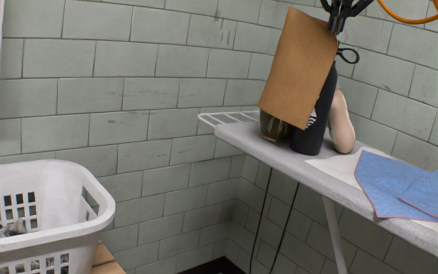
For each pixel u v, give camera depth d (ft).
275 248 4.757
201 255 5.180
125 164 3.799
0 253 1.987
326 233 4.134
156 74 3.667
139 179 3.989
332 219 2.774
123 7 3.170
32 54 2.778
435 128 3.092
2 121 2.790
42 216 3.082
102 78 3.294
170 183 4.308
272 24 4.472
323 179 2.277
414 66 3.194
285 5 4.287
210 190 4.810
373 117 3.587
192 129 4.241
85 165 3.485
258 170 4.880
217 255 5.435
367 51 3.560
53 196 3.104
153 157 4.013
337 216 4.008
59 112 3.124
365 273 3.755
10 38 2.610
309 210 4.301
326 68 2.336
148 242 4.404
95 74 3.232
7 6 2.492
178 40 3.691
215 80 4.208
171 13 3.520
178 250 4.818
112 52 3.266
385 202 2.062
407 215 1.933
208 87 4.177
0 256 1.996
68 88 3.105
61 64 2.983
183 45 3.760
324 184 2.243
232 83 4.397
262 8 4.281
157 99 3.783
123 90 3.492
